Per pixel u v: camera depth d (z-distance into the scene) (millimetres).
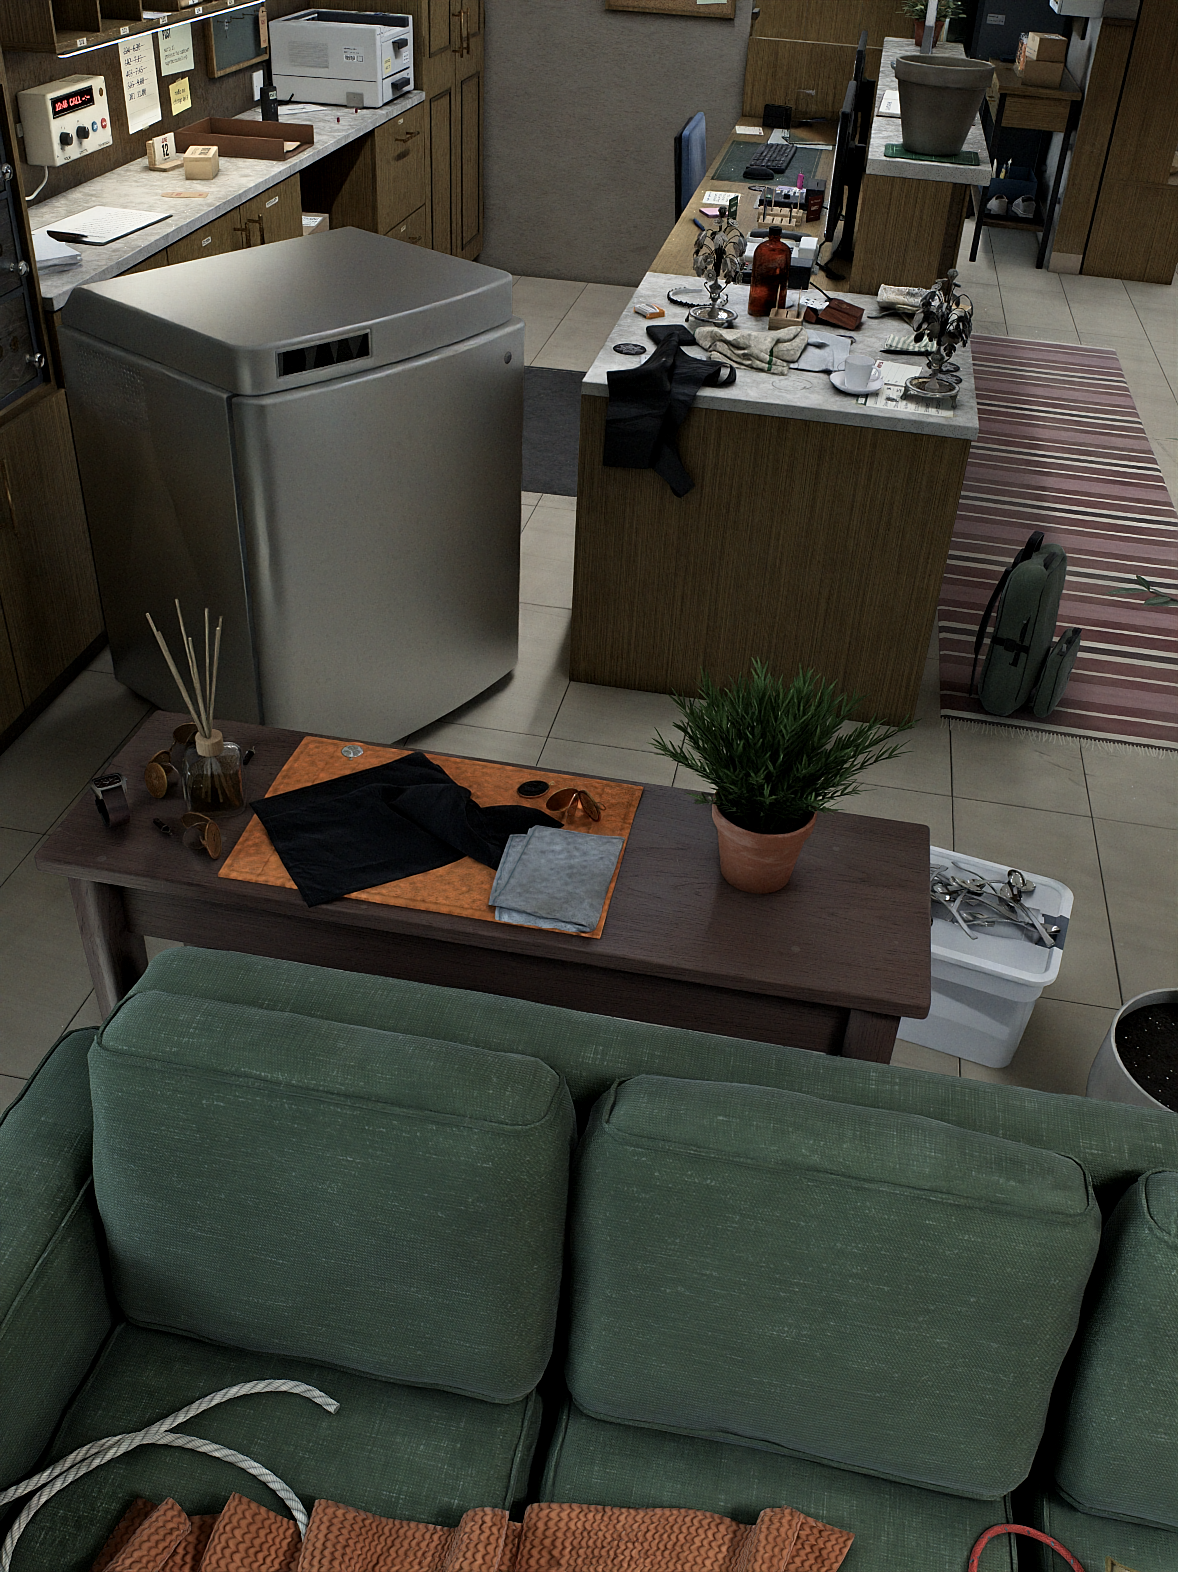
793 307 3529
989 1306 1244
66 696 3291
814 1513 1346
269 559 2678
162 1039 1317
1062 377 5511
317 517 2691
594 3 5605
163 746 1746
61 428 3017
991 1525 1353
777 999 1519
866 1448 1337
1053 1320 1253
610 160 5944
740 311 3478
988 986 2344
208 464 2645
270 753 1744
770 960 1477
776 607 3229
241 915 1603
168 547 2871
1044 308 6307
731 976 1459
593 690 3421
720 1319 1302
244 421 2519
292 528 2665
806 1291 1273
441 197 5503
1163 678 3595
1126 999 2613
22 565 2948
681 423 3021
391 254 2990
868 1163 1239
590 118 5862
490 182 6090
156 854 1572
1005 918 2393
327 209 4816
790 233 3893
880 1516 1351
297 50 4668
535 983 1575
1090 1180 1259
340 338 2578
